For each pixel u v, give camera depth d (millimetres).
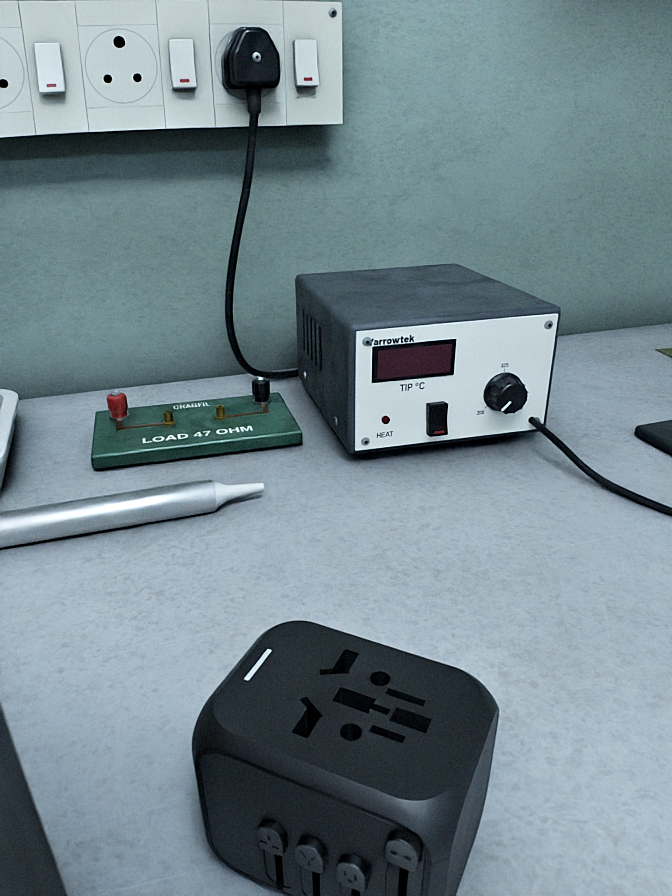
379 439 403
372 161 547
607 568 313
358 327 373
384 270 505
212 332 564
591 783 209
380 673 180
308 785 152
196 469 412
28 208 487
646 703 238
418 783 148
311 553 328
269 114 472
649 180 628
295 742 159
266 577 311
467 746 157
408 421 402
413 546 332
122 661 264
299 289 489
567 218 619
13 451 440
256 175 525
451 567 316
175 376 570
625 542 331
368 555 326
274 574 313
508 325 391
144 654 268
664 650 262
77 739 230
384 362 381
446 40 525
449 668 180
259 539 340
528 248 620
